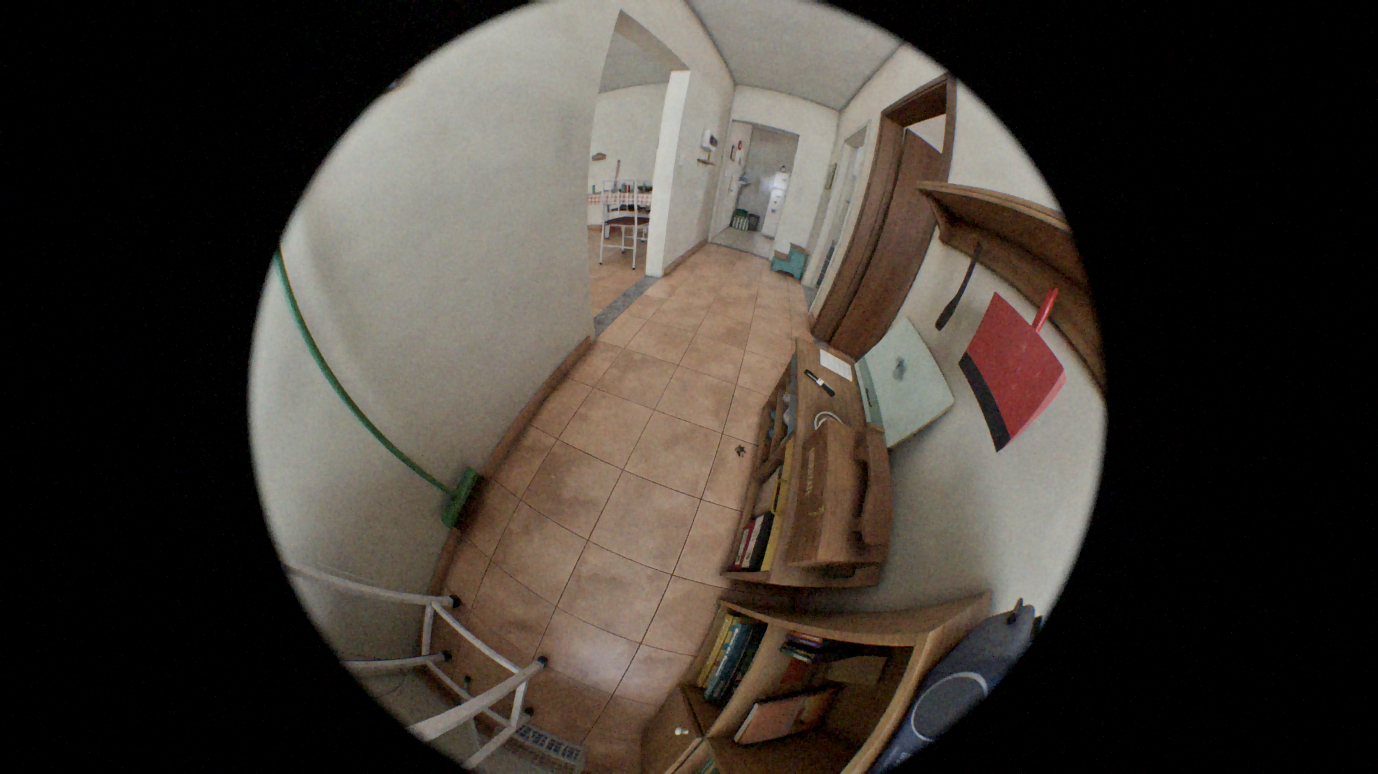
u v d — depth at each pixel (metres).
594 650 0.460
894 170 0.447
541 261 0.723
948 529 0.201
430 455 0.469
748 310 1.817
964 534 0.145
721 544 0.796
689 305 1.744
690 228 2.146
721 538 0.811
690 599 0.651
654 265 1.926
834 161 1.238
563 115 0.281
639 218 1.914
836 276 1.346
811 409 0.646
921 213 0.542
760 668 0.229
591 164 2.232
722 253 2.734
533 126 0.243
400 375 0.315
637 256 2.347
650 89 0.990
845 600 0.402
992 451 0.141
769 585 0.689
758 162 3.116
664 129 0.896
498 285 0.584
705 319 1.647
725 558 0.761
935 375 0.387
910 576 0.238
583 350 1.294
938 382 0.371
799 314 1.941
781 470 0.779
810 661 0.166
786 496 0.498
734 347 1.490
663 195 1.397
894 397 0.545
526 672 0.230
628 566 0.711
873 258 1.037
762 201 3.900
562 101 0.213
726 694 0.247
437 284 0.349
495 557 0.607
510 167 0.321
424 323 0.357
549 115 0.242
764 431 1.070
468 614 0.378
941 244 0.281
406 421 0.359
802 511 0.426
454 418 0.570
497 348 0.699
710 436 1.084
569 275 0.924
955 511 0.203
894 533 0.383
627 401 1.151
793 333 1.711
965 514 0.168
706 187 1.975
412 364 0.353
